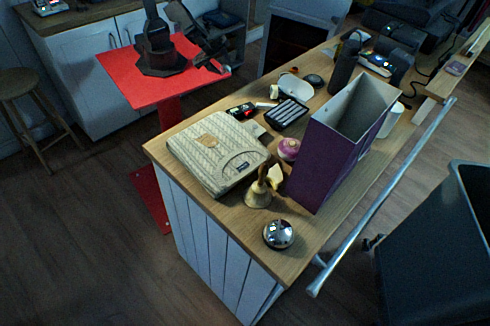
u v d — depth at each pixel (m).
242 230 0.734
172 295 1.452
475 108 2.769
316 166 0.665
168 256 1.579
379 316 1.472
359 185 0.861
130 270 1.512
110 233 1.632
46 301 1.376
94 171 1.895
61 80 1.597
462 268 0.903
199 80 1.128
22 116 1.846
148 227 1.678
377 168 0.912
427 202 1.162
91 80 1.670
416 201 1.972
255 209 0.777
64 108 2.036
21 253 1.511
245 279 0.921
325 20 1.747
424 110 1.019
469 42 1.260
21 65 1.667
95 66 1.637
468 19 3.019
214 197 0.771
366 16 1.551
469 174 1.068
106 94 1.804
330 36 1.770
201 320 1.391
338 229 1.781
